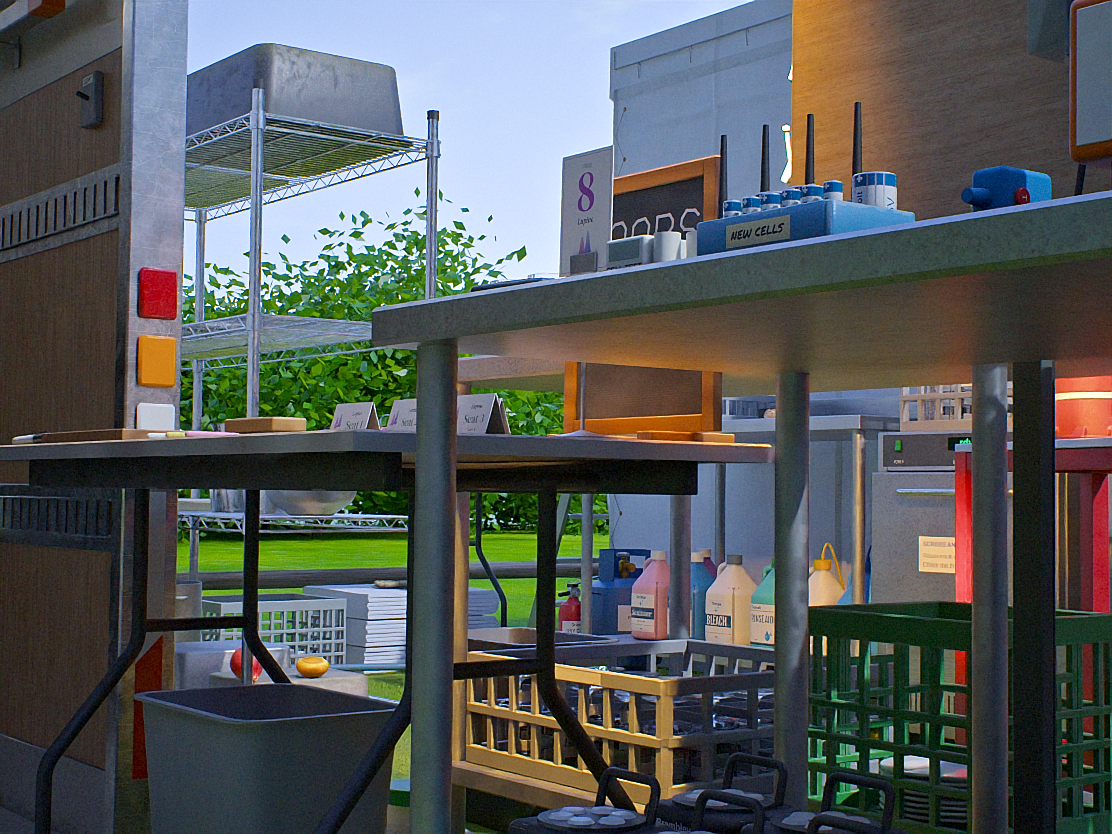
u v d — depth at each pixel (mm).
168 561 2931
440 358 1632
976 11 1796
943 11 1832
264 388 20665
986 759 1916
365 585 6611
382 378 20816
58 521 3270
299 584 6865
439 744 1617
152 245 2931
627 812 1626
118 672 2608
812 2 1993
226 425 2270
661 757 2402
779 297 1208
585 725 2543
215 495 3898
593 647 2955
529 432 23025
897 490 4304
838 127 1951
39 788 2532
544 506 2105
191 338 3984
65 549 3235
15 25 3398
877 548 4418
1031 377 1815
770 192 1302
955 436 4262
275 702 2514
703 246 1328
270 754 2134
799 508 1928
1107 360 2195
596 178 2002
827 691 2277
